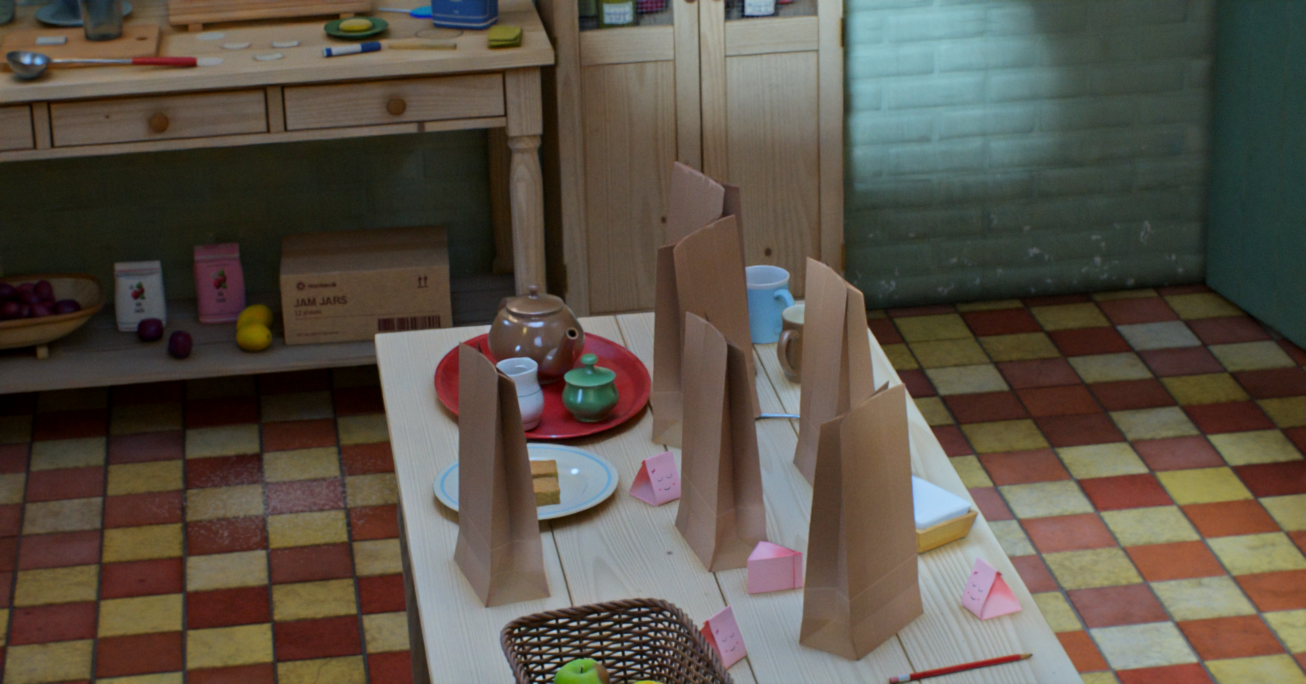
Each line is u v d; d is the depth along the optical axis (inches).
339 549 218.09
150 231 249.31
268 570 215.42
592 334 169.88
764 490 150.77
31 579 214.93
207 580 213.89
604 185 239.34
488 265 254.47
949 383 244.31
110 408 245.34
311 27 231.55
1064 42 254.44
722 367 139.95
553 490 148.98
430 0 238.12
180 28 232.51
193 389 248.37
